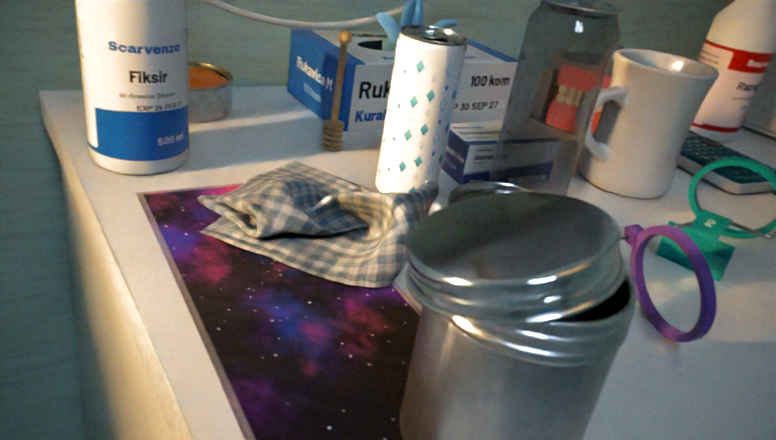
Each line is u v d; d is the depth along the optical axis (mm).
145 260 403
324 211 456
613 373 375
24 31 594
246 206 435
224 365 329
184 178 508
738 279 500
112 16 440
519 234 258
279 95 719
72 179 512
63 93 623
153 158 495
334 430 302
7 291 701
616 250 241
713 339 422
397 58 485
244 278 397
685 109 570
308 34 694
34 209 674
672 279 484
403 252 417
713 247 487
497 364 243
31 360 755
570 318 309
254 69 726
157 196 471
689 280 486
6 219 664
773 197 666
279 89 737
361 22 716
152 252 411
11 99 615
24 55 603
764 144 826
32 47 603
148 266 398
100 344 588
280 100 705
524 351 236
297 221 433
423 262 249
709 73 587
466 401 256
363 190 534
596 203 587
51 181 669
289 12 717
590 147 594
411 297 410
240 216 451
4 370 743
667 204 610
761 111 852
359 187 538
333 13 745
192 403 307
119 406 538
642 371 381
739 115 792
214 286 386
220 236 432
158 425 405
